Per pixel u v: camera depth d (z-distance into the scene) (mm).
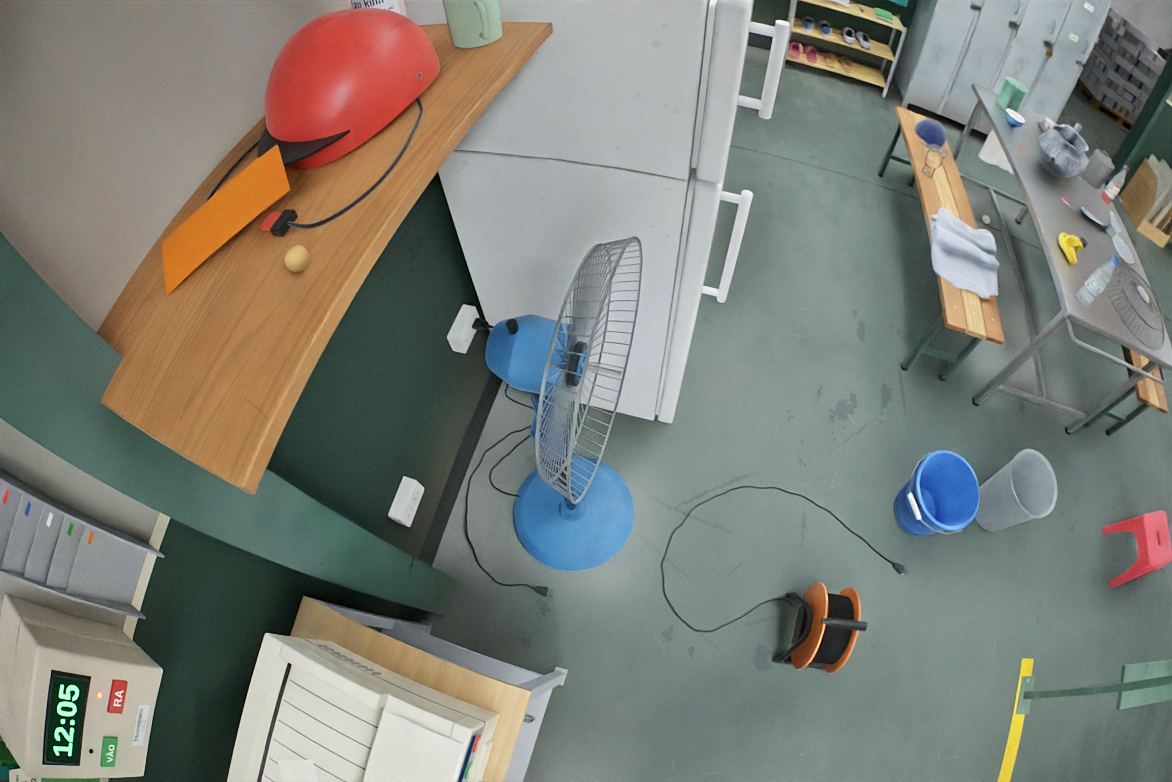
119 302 420
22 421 255
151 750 458
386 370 1142
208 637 643
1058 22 1740
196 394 358
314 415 905
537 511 1687
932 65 2517
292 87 427
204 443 336
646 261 1141
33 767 170
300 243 433
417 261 1158
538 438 684
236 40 463
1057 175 1508
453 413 1580
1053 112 2298
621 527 1666
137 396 359
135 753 342
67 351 305
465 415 1680
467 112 521
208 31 411
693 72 710
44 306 267
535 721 1149
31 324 255
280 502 706
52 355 287
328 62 422
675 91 751
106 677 328
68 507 371
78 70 257
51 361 286
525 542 1657
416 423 1349
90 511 412
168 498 472
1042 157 1515
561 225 1112
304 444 888
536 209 1086
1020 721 1219
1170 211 2234
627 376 1612
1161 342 1147
